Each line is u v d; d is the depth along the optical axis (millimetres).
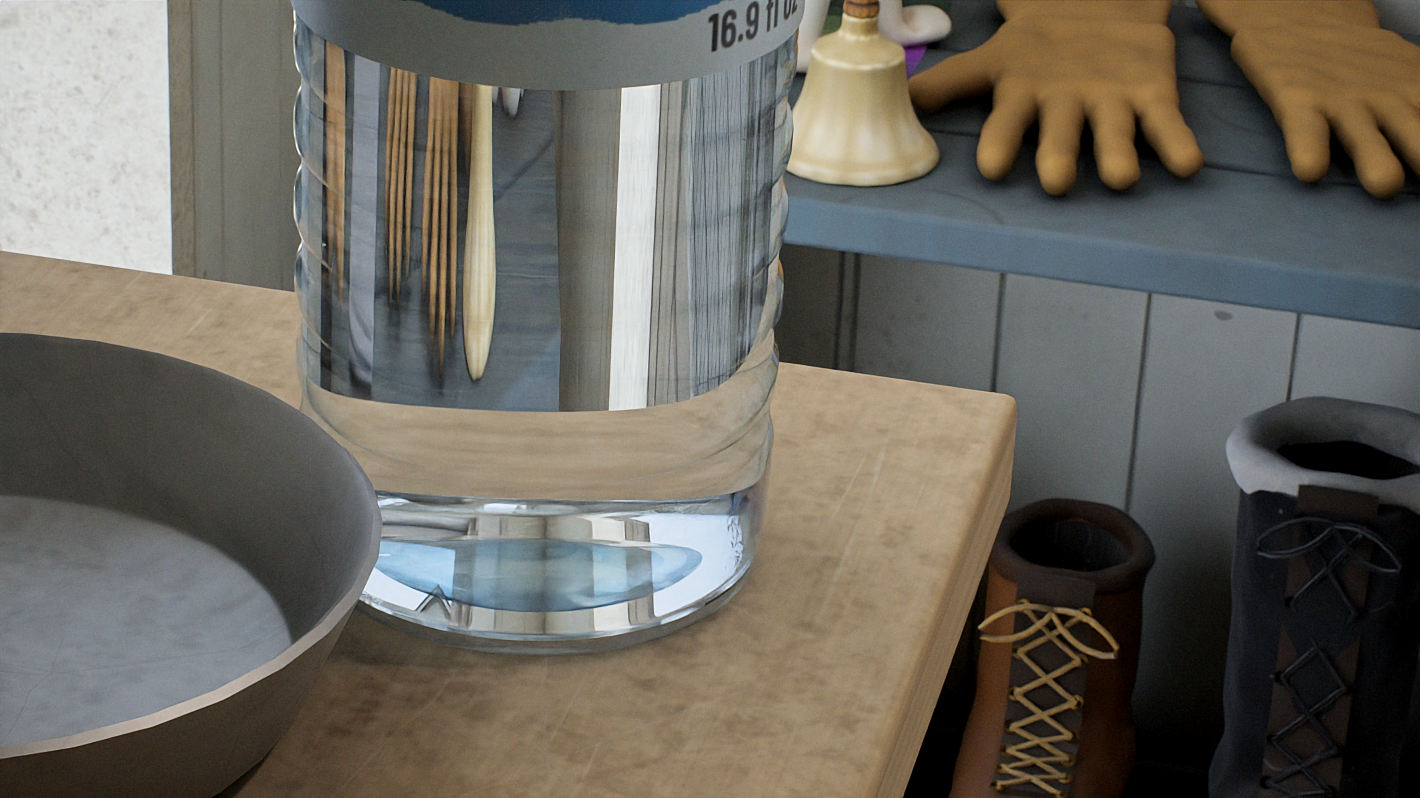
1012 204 1753
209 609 488
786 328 2160
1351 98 1829
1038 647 1966
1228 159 1815
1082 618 1937
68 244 1724
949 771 2165
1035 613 1956
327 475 483
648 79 451
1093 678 1988
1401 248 1728
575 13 445
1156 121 1798
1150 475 2146
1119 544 2042
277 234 1855
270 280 1854
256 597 488
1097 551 2059
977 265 1741
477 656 487
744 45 458
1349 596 1907
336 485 480
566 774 462
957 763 2019
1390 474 2003
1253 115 1868
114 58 1678
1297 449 2001
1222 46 1952
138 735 422
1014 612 1983
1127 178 1756
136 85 1681
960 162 1796
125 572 496
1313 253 1719
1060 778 1963
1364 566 1882
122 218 1711
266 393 496
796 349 2164
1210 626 2177
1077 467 2154
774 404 556
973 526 529
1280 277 1708
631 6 446
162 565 498
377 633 491
